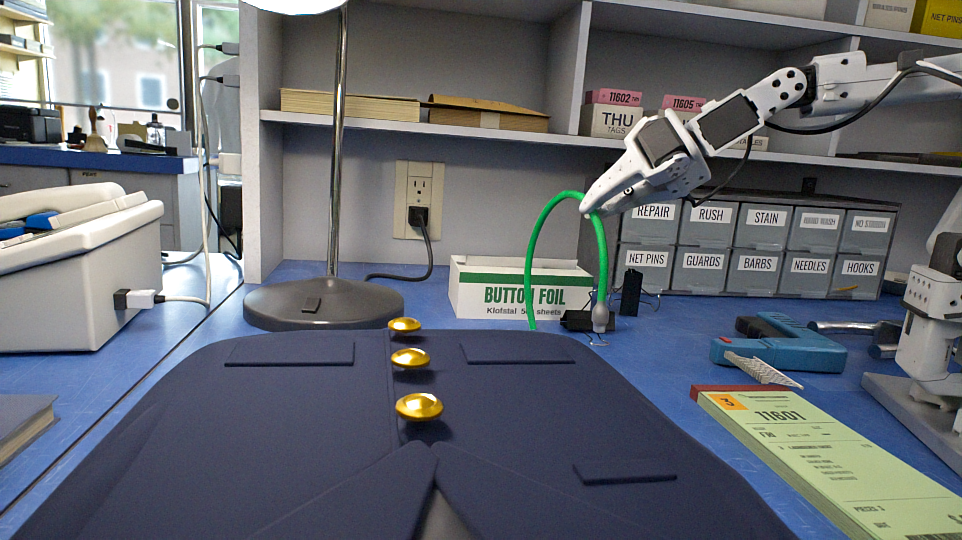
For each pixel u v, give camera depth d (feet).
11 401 0.996
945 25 2.459
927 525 0.876
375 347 1.168
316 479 0.704
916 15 2.467
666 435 0.883
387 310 1.717
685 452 0.831
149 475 0.687
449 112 2.181
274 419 0.844
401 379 1.020
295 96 2.039
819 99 1.159
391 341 1.210
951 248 1.172
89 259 1.300
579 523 0.634
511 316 1.881
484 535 0.604
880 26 2.382
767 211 2.371
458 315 1.849
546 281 1.873
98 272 1.352
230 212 2.157
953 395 1.217
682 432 0.886
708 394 1.312
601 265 1.407
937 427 1.199
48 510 0.598
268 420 0.839
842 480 0.988
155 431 0.787
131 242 1.576
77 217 1.599
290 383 0.969
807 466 1.027
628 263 2.320
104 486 0.651
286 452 0.759
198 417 0.833
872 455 1.086
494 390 1.004
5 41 14.299
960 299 1.140
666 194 1.409
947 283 1.145
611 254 2.323
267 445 0.772
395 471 0.702
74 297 1.297
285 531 0.581
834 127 1.211
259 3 1.263
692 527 0.667
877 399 1.421
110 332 1.433
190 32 6.868
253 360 1.033
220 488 0.672
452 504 0.661
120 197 1.619
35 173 6.197
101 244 1.339
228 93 11.544
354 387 0.973
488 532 0.608
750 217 2.364
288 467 0.725
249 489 0.675
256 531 0.605
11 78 15.501
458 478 0.703
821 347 1.586
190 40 6.885
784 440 1.119
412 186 2.520
